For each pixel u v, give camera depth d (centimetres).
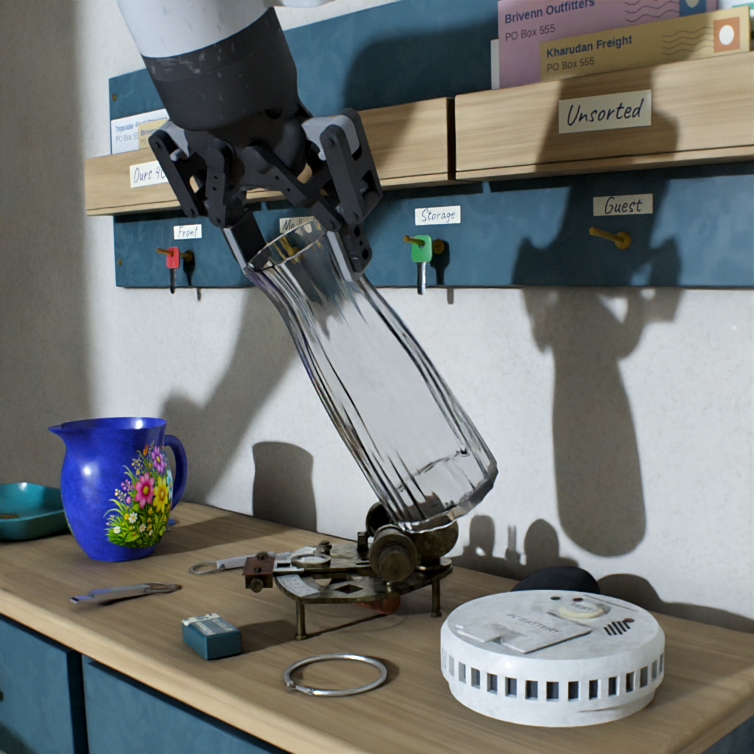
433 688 63.8
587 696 57.3
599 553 82.3
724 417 73.8
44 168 137.9
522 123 77.4
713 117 66.8
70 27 130.5
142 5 50.9
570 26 76.4
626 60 72.2
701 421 75.1
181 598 82.5
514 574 88.5
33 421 146.2
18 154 142.7
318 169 59.8
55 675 79.5
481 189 85.7
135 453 91.5
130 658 71.1
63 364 138.7
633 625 62.6
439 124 83.0
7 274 147.9
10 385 150.2
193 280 114.5
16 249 145.3
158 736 69.7
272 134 56.7
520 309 85.6
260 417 110.4
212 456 117.0
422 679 65.3
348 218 58.3
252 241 65.7
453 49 86.4
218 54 52.3
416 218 90.9
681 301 75.4
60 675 78.9
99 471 90.4
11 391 150.1
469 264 87.3
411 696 62.7
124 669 71.6
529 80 79.4
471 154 81.0
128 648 71.9
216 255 111.2
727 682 63.2
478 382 89.4
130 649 71.8
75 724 78.9
